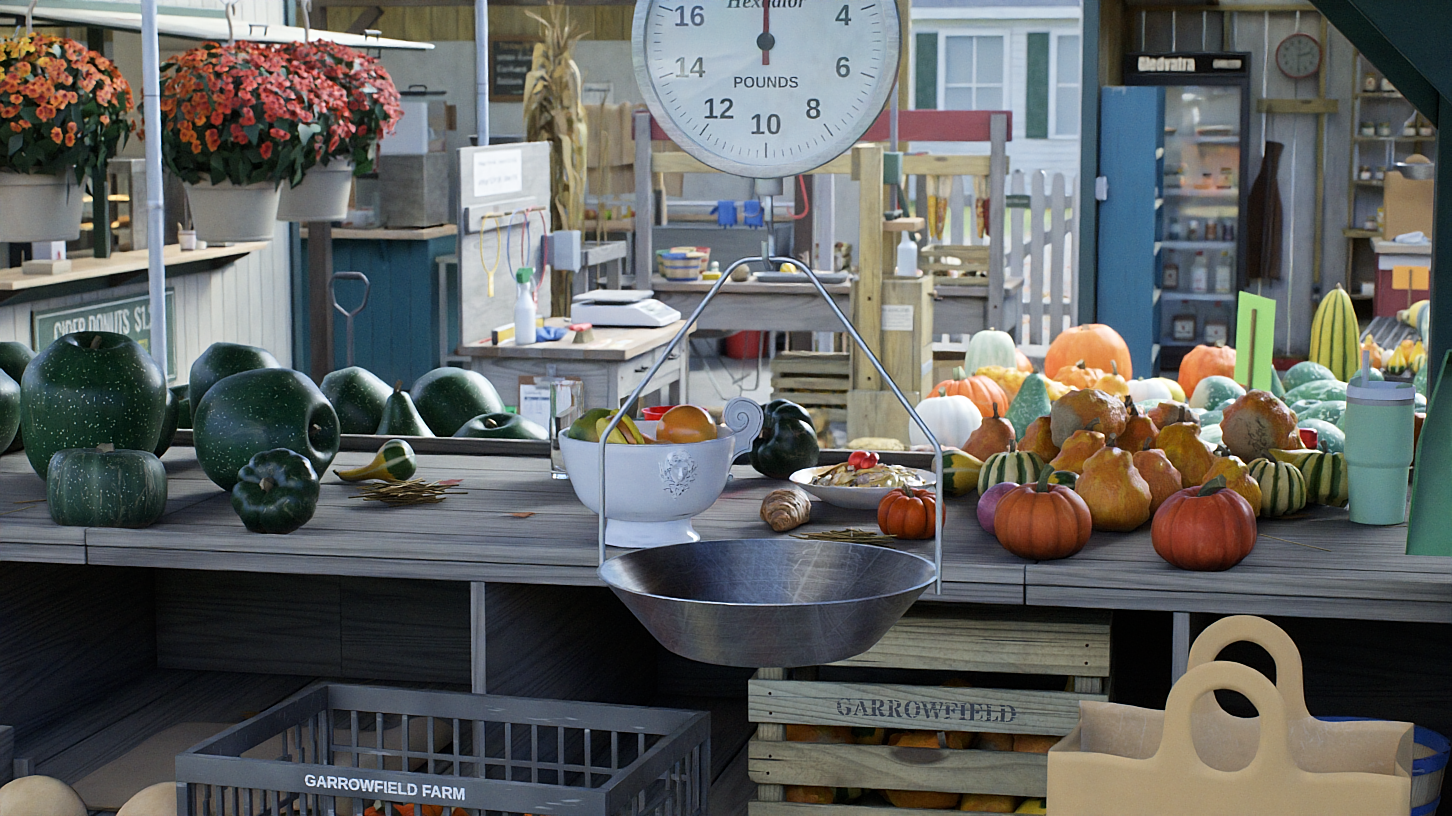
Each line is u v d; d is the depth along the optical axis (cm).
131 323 1068.1
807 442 374.8
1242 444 359.0
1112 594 295.8
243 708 393.6
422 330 1434.0
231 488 359.0
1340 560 313.2
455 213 1705.3
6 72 685.6
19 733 374.6
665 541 321.1
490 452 404.0
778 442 373.7
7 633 370.2
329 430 361.7
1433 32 274.1
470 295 880.3
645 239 1137.3
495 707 301.1
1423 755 321.7
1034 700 310.9
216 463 356.5
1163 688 385.7
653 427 336.0
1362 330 1549.1
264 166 740.3
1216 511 302.1
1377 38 371.4
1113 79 1472.1
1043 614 314.2
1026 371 807.1
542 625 337.5
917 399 1027.9
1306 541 326.6
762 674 317.8
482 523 339.6
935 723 313.5
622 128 1382.8
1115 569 295.7
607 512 319.8
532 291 881.3
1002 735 323.2
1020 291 1645.2
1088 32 1336.8
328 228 1372.8
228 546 318.6
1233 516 302.1
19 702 374.4
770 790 319.5
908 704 313.8
